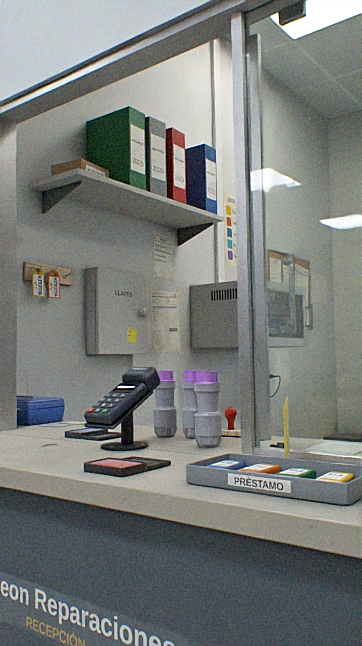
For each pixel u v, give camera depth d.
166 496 0.823
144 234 2.722
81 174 2.052
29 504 1.075
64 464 1.070
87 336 2.382
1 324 1.635
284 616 0.750
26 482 1.017
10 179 1.684
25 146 2.195
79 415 2.343
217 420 1.235
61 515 1.020
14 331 1.668
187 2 1.219
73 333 2.339
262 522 0.727
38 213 2.228
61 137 2.341
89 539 0.975
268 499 0.777
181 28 1.246
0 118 1.667
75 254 2.369
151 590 0.888
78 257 2.382
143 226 2.719
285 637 0.748
